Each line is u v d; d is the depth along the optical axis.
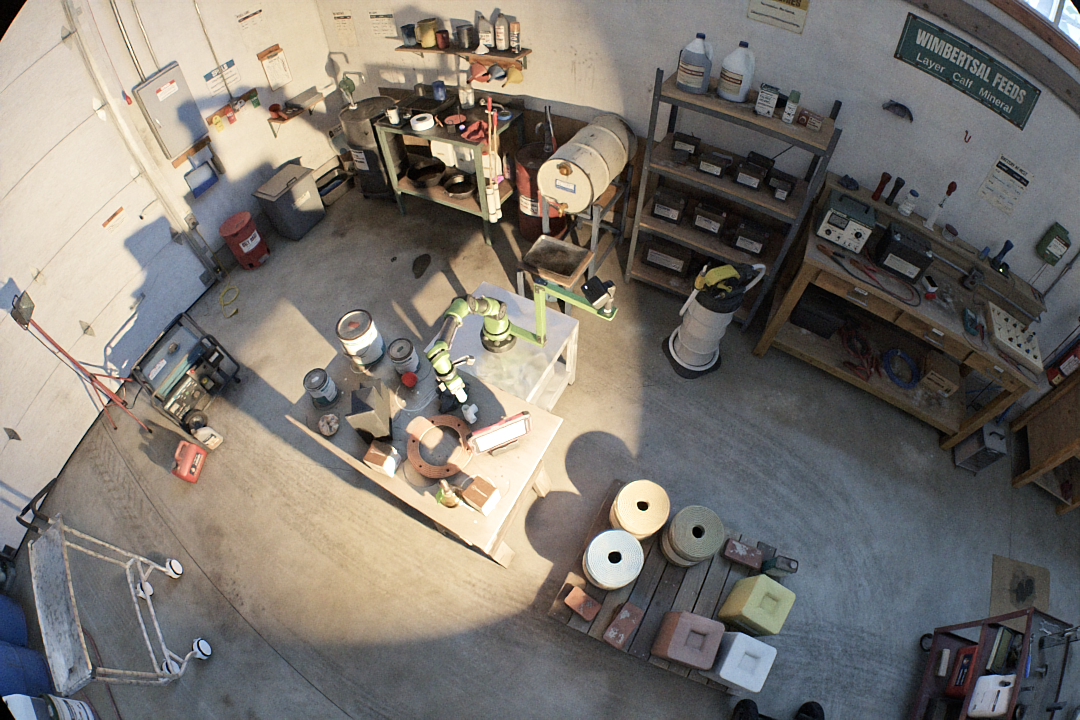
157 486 2.186
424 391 1.723
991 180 1.488
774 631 1.481
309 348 2.765
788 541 2.043
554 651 1.807
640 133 2.566
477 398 1.704
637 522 1.795
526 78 2.620
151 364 2.179
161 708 1.436
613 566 1.696
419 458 1.546
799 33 1.608
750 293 2.808
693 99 1.815
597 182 2.296
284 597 1.898
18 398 1.705
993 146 1.366
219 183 2.855
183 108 2.174
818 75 1.723
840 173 2.053
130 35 1.564
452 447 1.592
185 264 2.827
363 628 1.843
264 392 2.578
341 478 2.273
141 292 2.537
